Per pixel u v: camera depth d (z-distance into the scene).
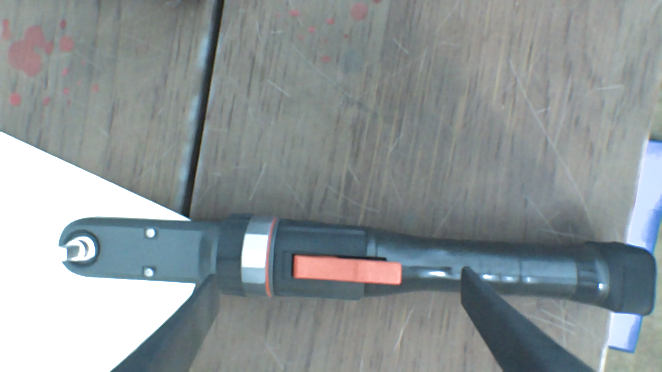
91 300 0.222
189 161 0.222
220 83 0.216
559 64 0.205
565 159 0.206
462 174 0.209
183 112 0.218
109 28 0.220
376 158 0.212
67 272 0.222
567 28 0.204
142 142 0.220
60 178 0.222
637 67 0.203
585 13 0.204
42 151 0.223
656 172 0.959
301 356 0.216
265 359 0.217
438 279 0.181
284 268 0.178
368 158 0.212
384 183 0.212
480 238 0.209
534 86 0.206
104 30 0.220
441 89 0.209
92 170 0.222
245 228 0.185
